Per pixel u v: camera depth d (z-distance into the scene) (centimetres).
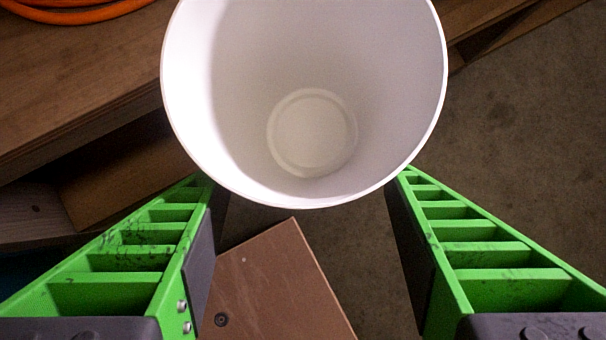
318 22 18.0
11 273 92.2
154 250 10.7
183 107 14.0
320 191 16.0
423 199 13.8
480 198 118.0
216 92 17.2
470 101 120.6
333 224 116.6
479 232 11.7
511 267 10.8
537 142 119.8
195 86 15.2
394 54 16.3
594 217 118.0
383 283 115.2
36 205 57.1
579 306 9.5
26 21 28.2
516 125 120.2
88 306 10.0
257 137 22.6
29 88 27.7
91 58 28.0
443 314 9.6
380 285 115.2
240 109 20.1
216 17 15.1
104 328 8.3
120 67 28.0
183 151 64.6
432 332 10.5
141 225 11.8
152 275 9.8
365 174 15.6
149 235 11.7
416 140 12.9
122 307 10.0
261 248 29.0
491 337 8.0
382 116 19.2
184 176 64.3
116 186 63.9
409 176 14.6
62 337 8.1
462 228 11.6
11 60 27.9
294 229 29.1
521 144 119.7
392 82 17.4
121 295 9.8
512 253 10.6
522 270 9.8
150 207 12.7
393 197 14.5
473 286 9.7
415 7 13.5
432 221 11.8
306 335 28.4
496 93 121.0
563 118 120.6
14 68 27.8
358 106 23.1
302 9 17.2
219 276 28.7
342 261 115.6
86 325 8.4
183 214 12.7
